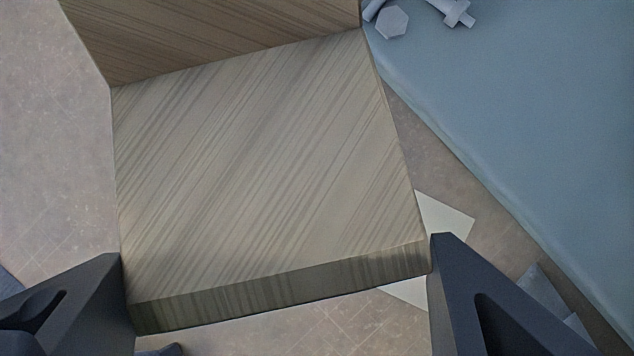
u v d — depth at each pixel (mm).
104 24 130
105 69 141
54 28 380
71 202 375
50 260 374
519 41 346
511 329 112
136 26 132
